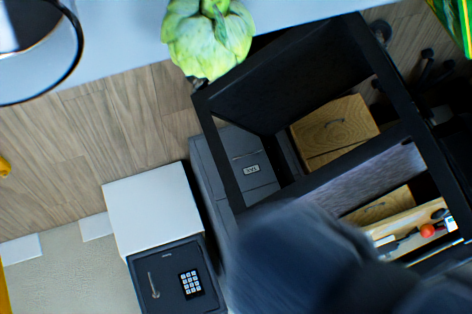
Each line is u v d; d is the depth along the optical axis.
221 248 2.444
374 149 1.408
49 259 2.756
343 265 0.053
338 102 2.467
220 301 2.324
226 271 0.063
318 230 0.058
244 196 2.287
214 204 2.268
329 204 1.759
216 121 2.363
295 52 1.689
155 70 1.838
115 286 2.704
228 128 2.435
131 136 2.211
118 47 0.530
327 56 1.784
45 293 2.672
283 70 1.770
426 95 2.992
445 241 1.557
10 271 2.716
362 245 0.057
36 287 2.684
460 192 1.255
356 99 2.477
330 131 2.396
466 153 2.169
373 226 2.153
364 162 1.426
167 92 1.998
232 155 2.374
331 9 0.599
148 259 2.405
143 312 2.292
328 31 1.638
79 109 1.885
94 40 0.506
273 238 0.056
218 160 1.686
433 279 0.051
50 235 2.817
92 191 2.575
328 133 2.391
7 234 2.687
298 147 2.384
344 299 0.051
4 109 1.711
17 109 1.740
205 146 2.391
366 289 0.051
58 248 2.786
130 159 2.405
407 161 1.621
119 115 2.024
